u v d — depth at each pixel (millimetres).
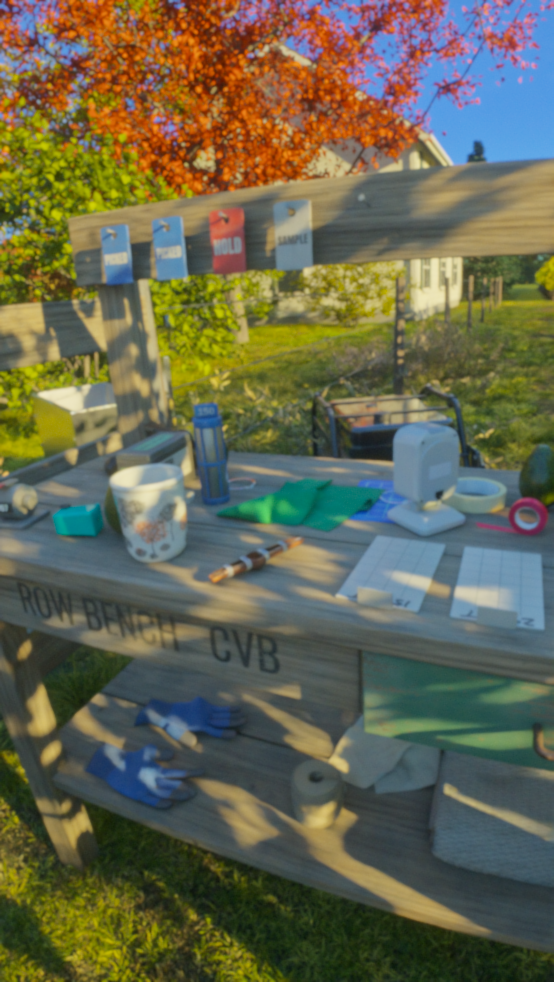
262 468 1104
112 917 1026
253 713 1185
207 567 717
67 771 1043
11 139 4038
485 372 6845
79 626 812
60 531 826
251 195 930
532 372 6769
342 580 667
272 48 11592
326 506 881
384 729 623
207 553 756
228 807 958
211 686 1275
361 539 771
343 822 917
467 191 804
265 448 4087
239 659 706
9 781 1349
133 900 1061
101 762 1046
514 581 636
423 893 783
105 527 861
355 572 677
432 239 847
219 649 714
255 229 948
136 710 1207
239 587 664
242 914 1030
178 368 8502
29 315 1213
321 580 669
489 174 784
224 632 699
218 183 10442
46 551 788
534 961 896
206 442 889
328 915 1022
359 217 877
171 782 1004
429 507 808
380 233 873
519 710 547
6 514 876
